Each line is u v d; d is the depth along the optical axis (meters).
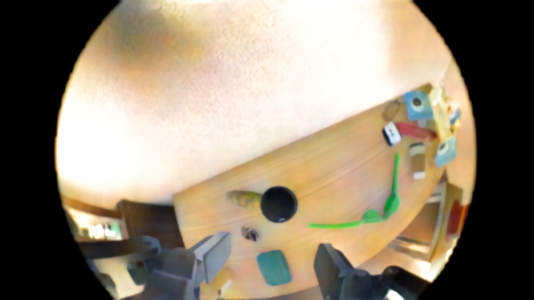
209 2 0.051
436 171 0.199
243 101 0.179
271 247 0.282
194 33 0.073
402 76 0.217
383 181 0.270
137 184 0.239
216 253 0.056
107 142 0.101
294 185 0.323
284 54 0.129
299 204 0.306
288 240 0.281
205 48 0.093
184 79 0.112
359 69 0.177
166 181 0.292
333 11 0.076
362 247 0.228
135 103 0.097
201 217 0.340
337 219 0.273
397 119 0.308
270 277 0.234
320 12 0.079
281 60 0.136
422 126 0.255
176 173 0.279
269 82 0.164
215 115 0.181
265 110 0.213
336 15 0.081
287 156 0.350
